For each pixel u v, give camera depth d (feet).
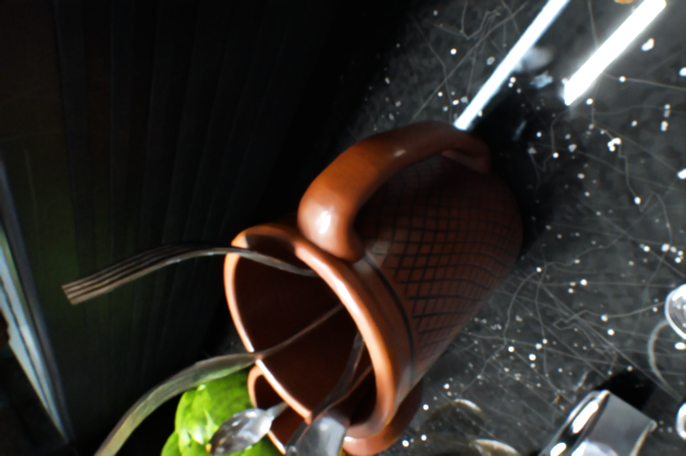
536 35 0.564
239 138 0.768
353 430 0.470
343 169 0.396
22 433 1.648
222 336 1.686
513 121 0.624
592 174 0.580
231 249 0.378
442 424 0.984
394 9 0.685
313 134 0.916
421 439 1.059
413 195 0.532
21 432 1.649
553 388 0.747
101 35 0.450
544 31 0.556
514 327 0.754
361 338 0.562
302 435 0.367
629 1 0.482
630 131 0.533
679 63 0.479
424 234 0.486
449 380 0.914
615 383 0.667
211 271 1.167
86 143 0.539
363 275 0.407
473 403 0.892
